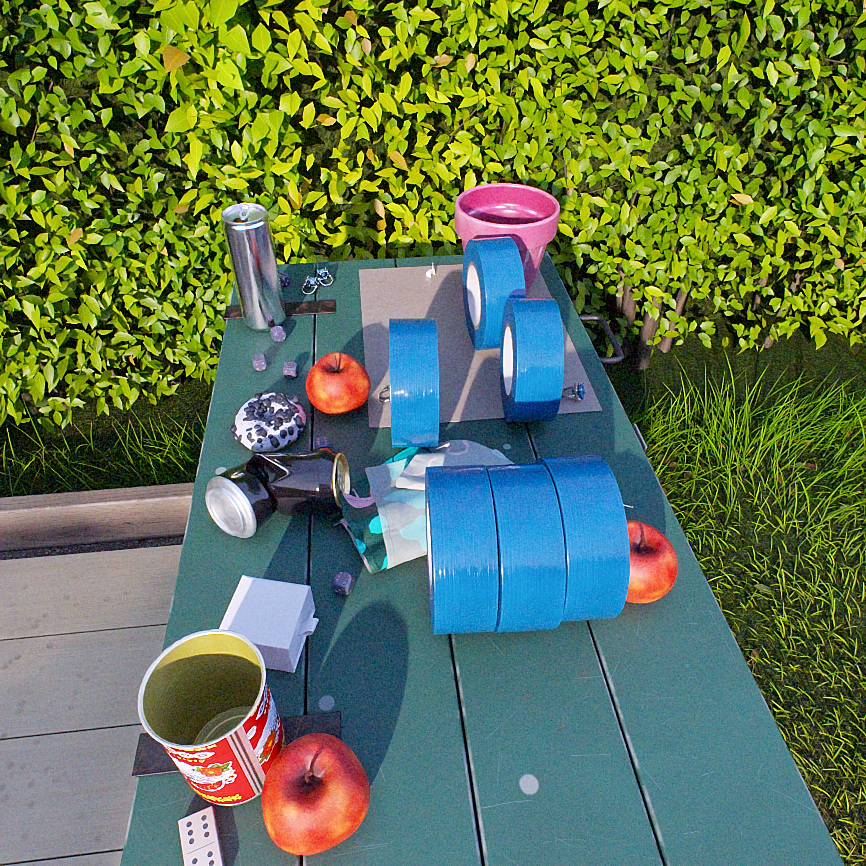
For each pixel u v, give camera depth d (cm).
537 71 129.7
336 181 124.0
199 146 110.9
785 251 162.0
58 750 101.3
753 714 52.7
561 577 49.1
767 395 160.5
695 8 116.3
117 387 150.8
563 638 57.3
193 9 101.7
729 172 131.9
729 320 189.2
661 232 146.1
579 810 47.6
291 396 80.3
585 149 127.3
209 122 110.1
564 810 47.6
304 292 96.6
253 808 47.5
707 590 60.9
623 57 130.5
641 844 46.1
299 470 63.1
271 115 112.5
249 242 80.1
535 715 52.5
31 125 122.1
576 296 171.4
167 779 48.9
